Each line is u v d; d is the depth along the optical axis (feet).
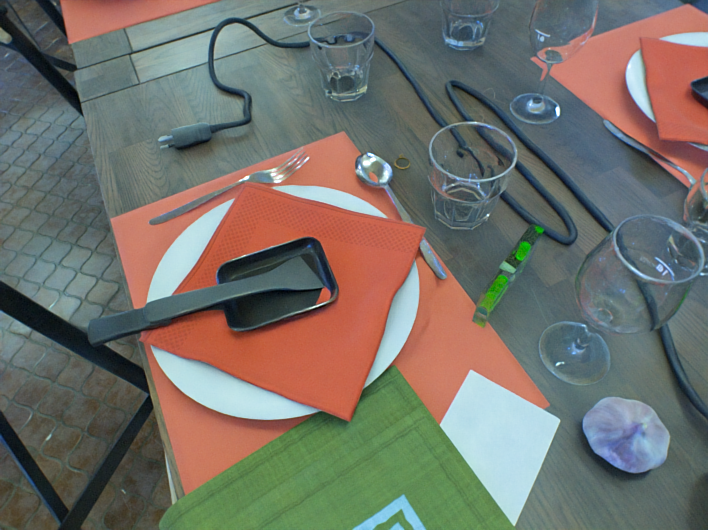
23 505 3.625
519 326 1.456
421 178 1.823
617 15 2.372
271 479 1.244
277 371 1.356
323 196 1.699
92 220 5.229
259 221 1.666
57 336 1.776
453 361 1.405
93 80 2.318
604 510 1.166
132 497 3.617
